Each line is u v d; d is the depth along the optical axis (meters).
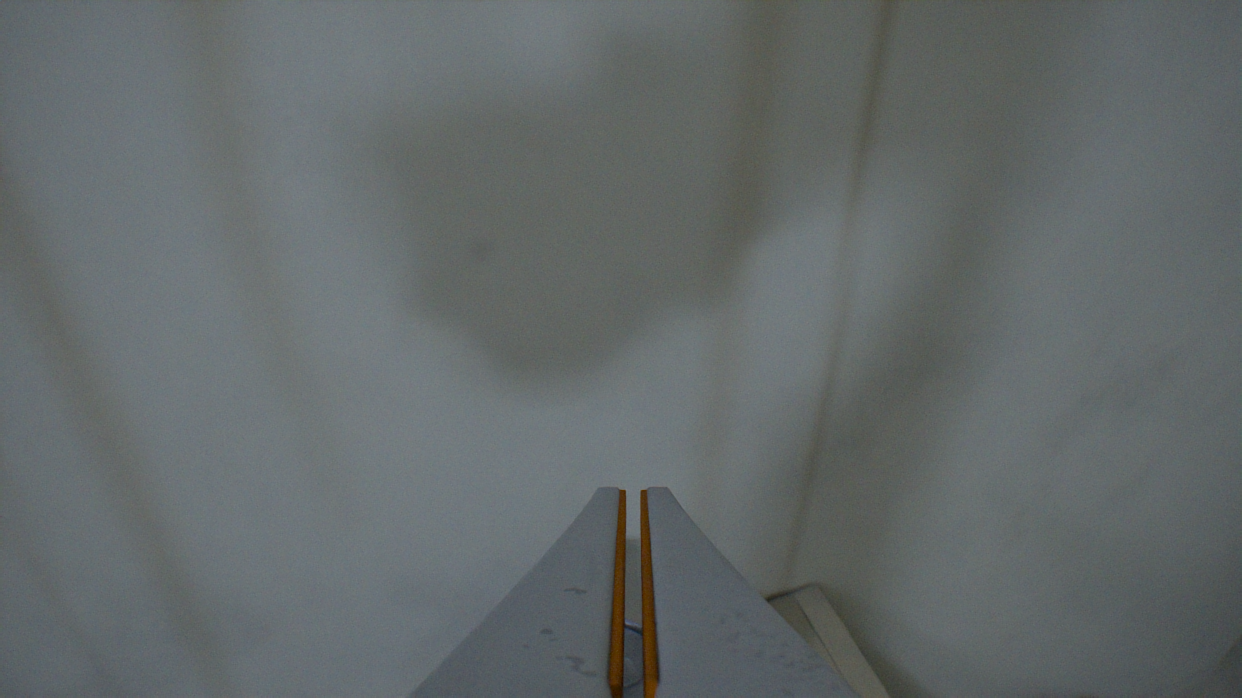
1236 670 0.988
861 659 0.480
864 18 0.310
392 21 0.255
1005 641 0.693
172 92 0.244
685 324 0.366
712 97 0.308
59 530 0.315
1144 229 0.441
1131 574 0.714
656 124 0.306
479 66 0.272
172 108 0.246
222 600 0.365
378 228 0.292
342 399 0.327
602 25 0.278
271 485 0.339
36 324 0.267
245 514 0.342
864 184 0.356
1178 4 0.359
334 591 0.385
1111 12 0.348
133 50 0.233
